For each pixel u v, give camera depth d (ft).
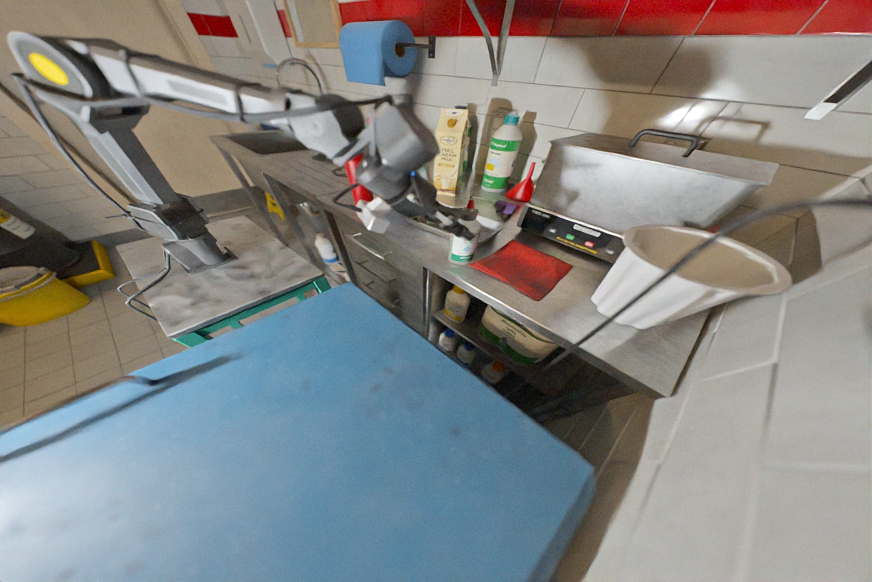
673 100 1.815
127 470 0.840
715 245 1.252
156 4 4.639
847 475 0.486
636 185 1.435
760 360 0.918
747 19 1.444
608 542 0.779
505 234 2.136
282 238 6.250
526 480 0.867
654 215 1.469
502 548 0.742
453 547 0.739
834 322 0.804
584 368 2.336
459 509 0.803
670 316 1.223
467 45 2.468
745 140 1.713
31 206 5.090
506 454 0.922
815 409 0.631
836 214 1.383
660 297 1.131
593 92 2.072
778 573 0.451
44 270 4.225
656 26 1.665
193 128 6.007
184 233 1.621
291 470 0.859
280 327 1.305
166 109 5.553
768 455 0.628
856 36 1.287
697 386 1.078
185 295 1.643
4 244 4.335
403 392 1.077
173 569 0.685
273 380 1.092
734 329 1.223
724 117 1.712
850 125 1.437
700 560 0.557
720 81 1.633
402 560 0.716
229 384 1.071
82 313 4.636
